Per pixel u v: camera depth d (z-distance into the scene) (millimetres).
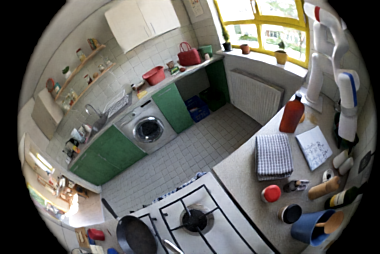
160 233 318
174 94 1382
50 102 621
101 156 1272
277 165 321
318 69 298
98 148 1188
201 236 261
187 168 1456
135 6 645
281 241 161
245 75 1144
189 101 2252
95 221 1039
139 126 1381
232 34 1004
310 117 419
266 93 1000
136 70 1428
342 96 126
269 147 366
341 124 163
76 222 900
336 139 256
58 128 963
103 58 1034
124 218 320
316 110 416
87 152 1101
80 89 1039
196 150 1598
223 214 299
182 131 1899
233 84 1438
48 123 617
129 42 931
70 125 1146
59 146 929
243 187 368
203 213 333
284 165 305
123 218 318
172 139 1843
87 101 1208
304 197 233
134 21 786
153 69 1418
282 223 214
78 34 528
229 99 1943
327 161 251
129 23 772
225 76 1612
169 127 1673
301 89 546
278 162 325
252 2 462
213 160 1422
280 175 302
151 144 1681
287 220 163
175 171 1475
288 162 298
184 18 1236
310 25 226
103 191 1520
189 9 1084
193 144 1681
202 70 1979
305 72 533
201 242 268
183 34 1411
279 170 308
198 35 1444
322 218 95
